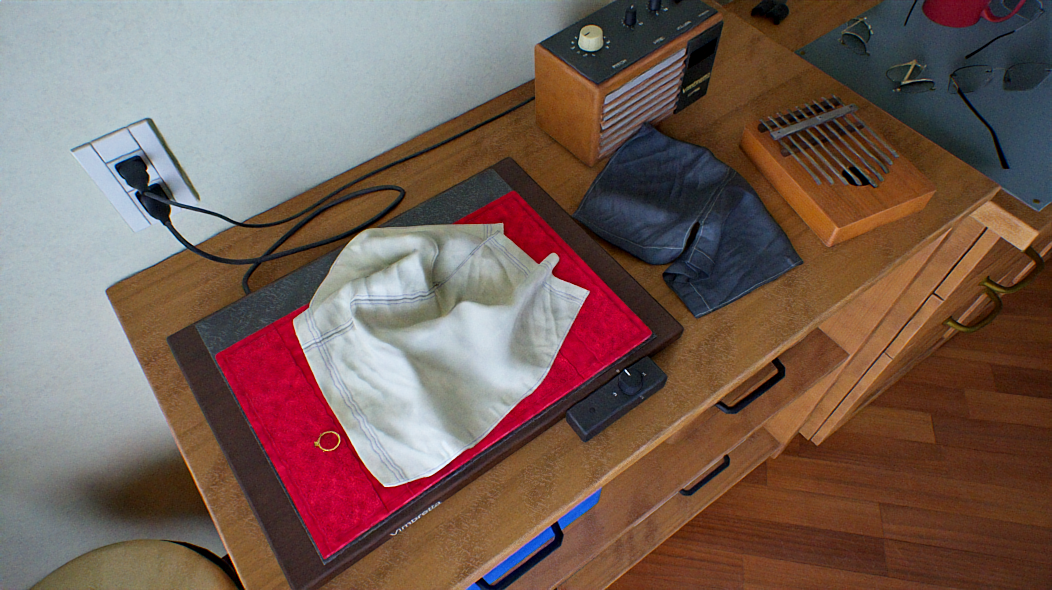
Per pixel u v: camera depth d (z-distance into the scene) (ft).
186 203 2.407
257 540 1.959
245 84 2.256
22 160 2.011
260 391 2.093
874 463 4.872
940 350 5.352
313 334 2.154
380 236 2.364
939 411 5.075
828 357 3.658
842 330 3.616
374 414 2.027
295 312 2.248
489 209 2.471
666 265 2.452
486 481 2.034
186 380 2.157
